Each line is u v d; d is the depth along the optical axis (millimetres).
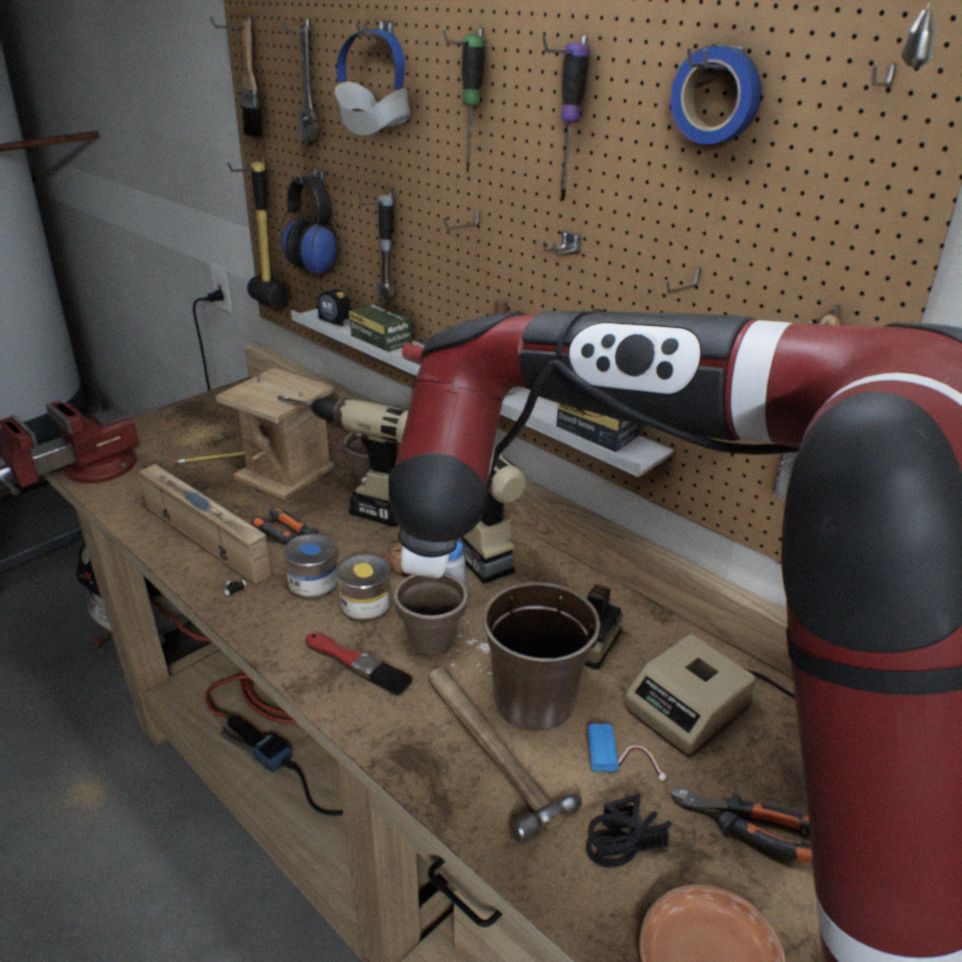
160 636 2536
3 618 2665
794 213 1010
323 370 1969
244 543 1398
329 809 1844
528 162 1275
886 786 419
